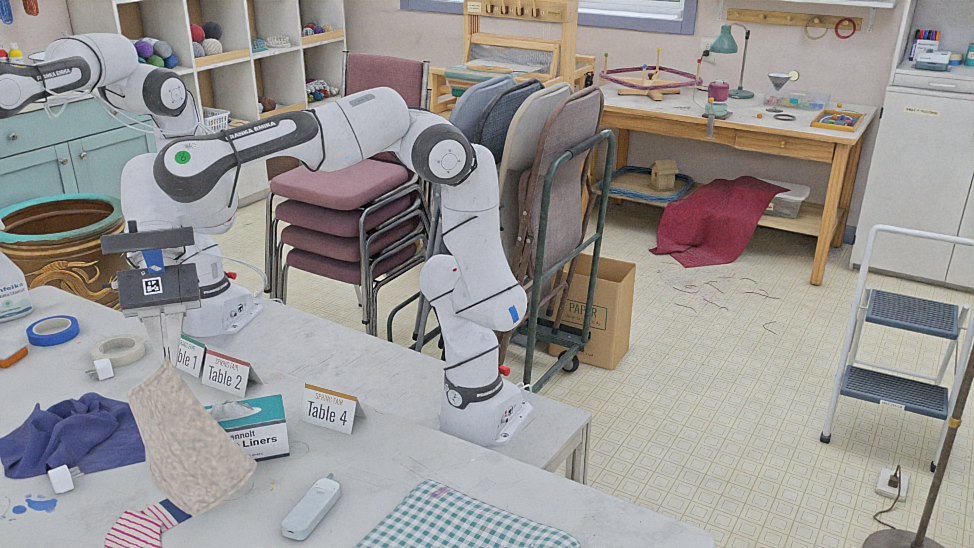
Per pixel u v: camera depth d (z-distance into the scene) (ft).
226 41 15.106
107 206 11.286
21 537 4.385
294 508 4.483
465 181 4.882
